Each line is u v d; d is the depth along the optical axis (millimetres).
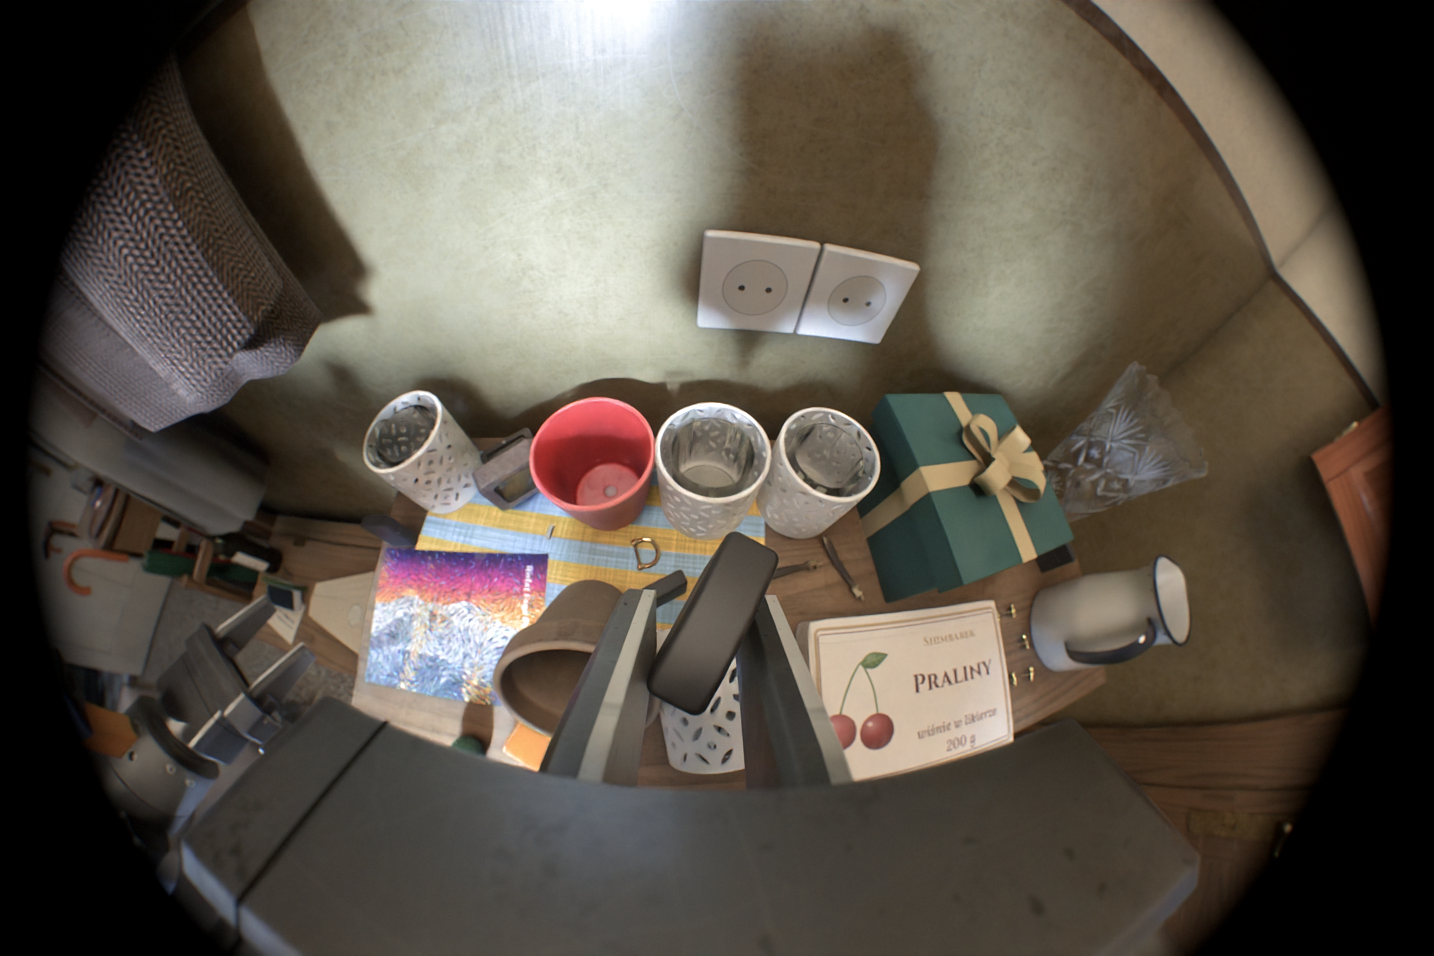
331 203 135
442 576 297
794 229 211
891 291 242
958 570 223
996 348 297
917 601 330
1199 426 240
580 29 96
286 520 635
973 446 275
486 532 326
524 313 260
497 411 372
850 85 124
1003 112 116
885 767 222
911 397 301
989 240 197
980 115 122
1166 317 208
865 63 112
